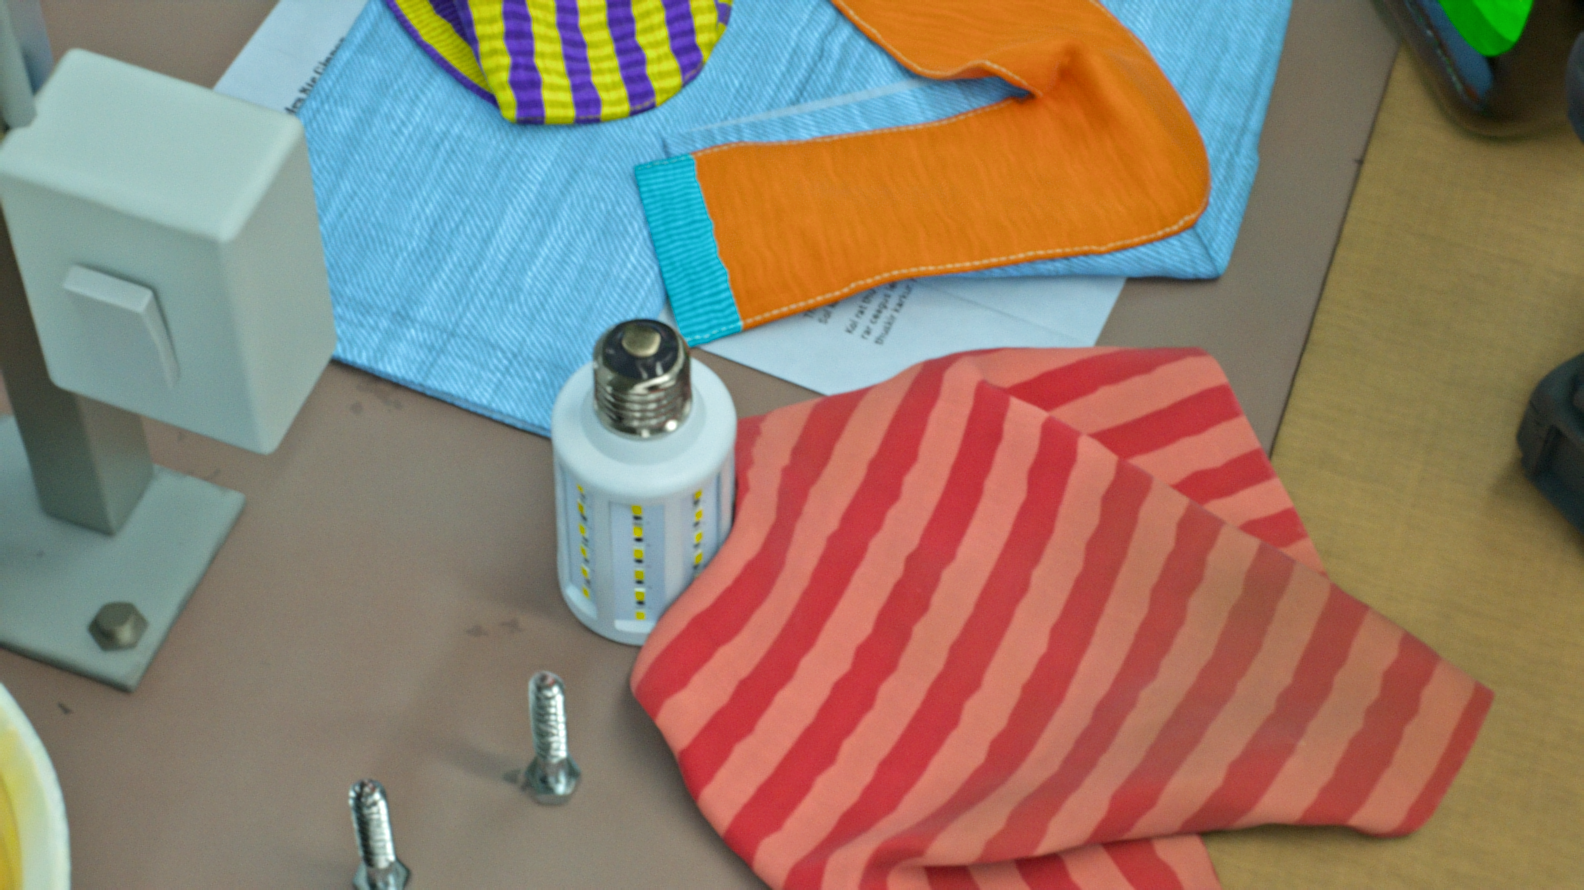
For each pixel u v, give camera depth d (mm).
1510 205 979
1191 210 959
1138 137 966
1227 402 923
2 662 867
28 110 731
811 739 852
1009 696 867
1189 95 1005
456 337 934
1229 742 834
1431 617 885
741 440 884
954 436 909
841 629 872
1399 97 1005
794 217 951
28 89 728
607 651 876
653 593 860
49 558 882
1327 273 967
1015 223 951
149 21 1016
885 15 1019
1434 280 959
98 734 855
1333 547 898
